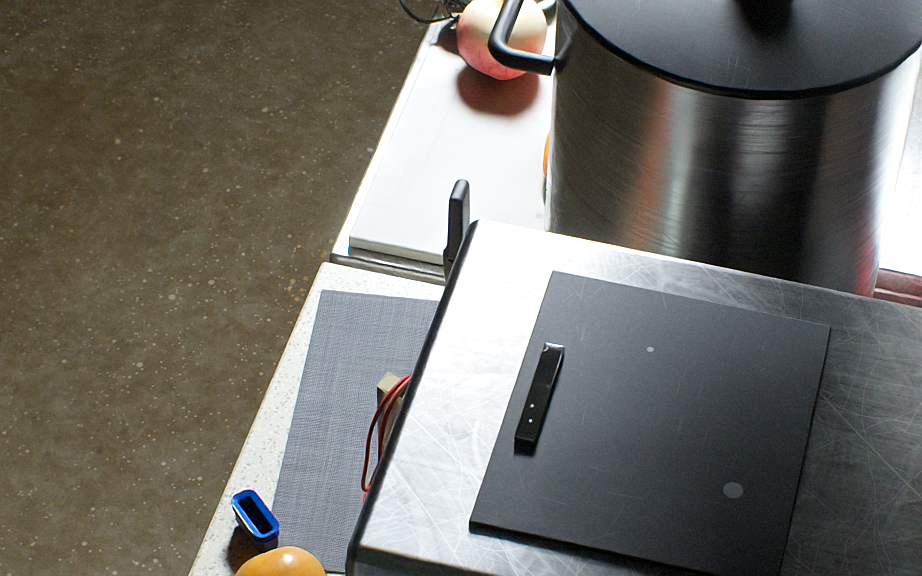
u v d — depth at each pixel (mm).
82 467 2731
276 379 1648
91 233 3015
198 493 2707
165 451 2752
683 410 995
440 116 1854
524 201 1785
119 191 3073
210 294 2939
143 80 3236
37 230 3018
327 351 1666
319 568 1467
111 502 2694
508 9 1276
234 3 3361
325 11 3350
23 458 2739
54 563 2627
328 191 3077
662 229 1222
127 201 3059
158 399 2810
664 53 1142
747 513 955
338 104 3203
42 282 2949
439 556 940
